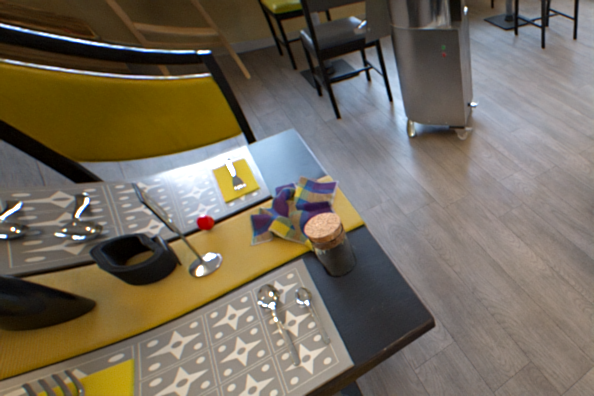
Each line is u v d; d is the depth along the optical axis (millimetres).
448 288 1658
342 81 3025
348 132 2507
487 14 4127
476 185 2142
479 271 1723
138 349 605
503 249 1814
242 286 695
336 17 3837
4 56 2836
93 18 3079
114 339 623
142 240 713
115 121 1113
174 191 872
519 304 1602
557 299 1620
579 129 2536
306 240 748
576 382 1378
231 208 832
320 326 627
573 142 2432
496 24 3851
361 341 621
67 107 1081
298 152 984
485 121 2605
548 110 2706
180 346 607
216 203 844
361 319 649
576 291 1649
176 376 573
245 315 647
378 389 1361
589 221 1945
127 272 667
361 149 2374
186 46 3014
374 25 2060
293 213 765
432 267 1738
